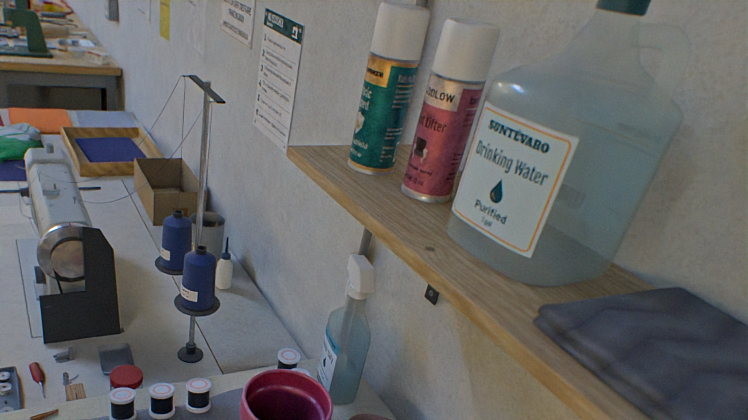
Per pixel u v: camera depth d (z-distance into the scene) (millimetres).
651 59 635
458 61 685
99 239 1270
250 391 947
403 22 730
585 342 496
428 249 654
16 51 2886
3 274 1563
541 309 534
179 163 2143
